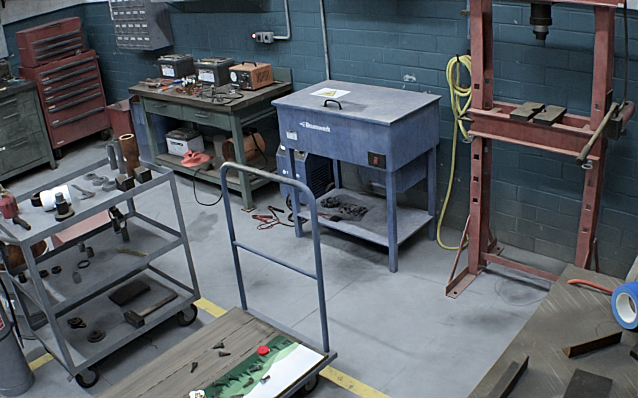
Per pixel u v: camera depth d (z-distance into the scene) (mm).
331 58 3737
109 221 2980
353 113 2965
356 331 2800
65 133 5503
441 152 3431
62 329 2757
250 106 3892
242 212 4096
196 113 4026
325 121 3100
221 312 3048
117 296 2953
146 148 5042
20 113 4952
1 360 2432
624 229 2774
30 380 2581
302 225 3835
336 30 3611
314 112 3130
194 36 4630
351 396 2404
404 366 2535
